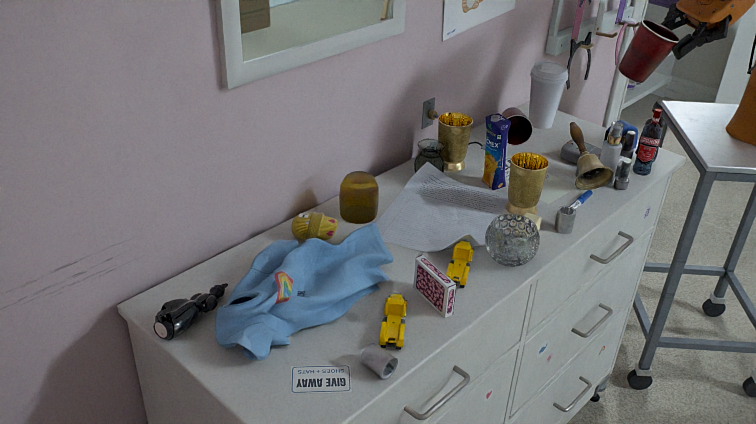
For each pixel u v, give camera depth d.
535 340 1.483
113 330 1.225
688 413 2.087
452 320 1.175
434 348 1.118
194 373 1.056
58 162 1.025
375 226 1.330
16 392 1.131
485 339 1.283
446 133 1.546
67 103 0.999
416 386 1.151
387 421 1.125
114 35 1.009
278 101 1.293
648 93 3.842
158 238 1.216
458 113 1.591
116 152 1.088
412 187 1.528
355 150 1.513
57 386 1.186
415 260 1.211
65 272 1.108
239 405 1.008
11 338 1.085
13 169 0.980
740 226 2.266
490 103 1.843
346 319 1.168
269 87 1.263
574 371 1.793
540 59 1.944
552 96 1.736
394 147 1.612
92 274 1.147
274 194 1.384
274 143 1.328
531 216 1.395
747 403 2.128
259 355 1.058
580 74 2.164
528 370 1.528
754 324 2.146
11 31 0.905
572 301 1.558
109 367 1.253
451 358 1.207
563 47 1.942
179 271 1.283
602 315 1.775
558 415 1.850
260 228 1.394
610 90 2.380
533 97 1.761
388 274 1.273
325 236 1.330
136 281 1.219
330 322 1.161
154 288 1.218
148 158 1.136
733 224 2.960
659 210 1.769
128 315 1.160
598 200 1.512
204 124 1.190
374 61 1.442
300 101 1.334
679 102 2.053
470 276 1.276
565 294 1.505
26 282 1.065
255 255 1.307
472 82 1.740
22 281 1.059
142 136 1.111
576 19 1.929
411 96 1.581
